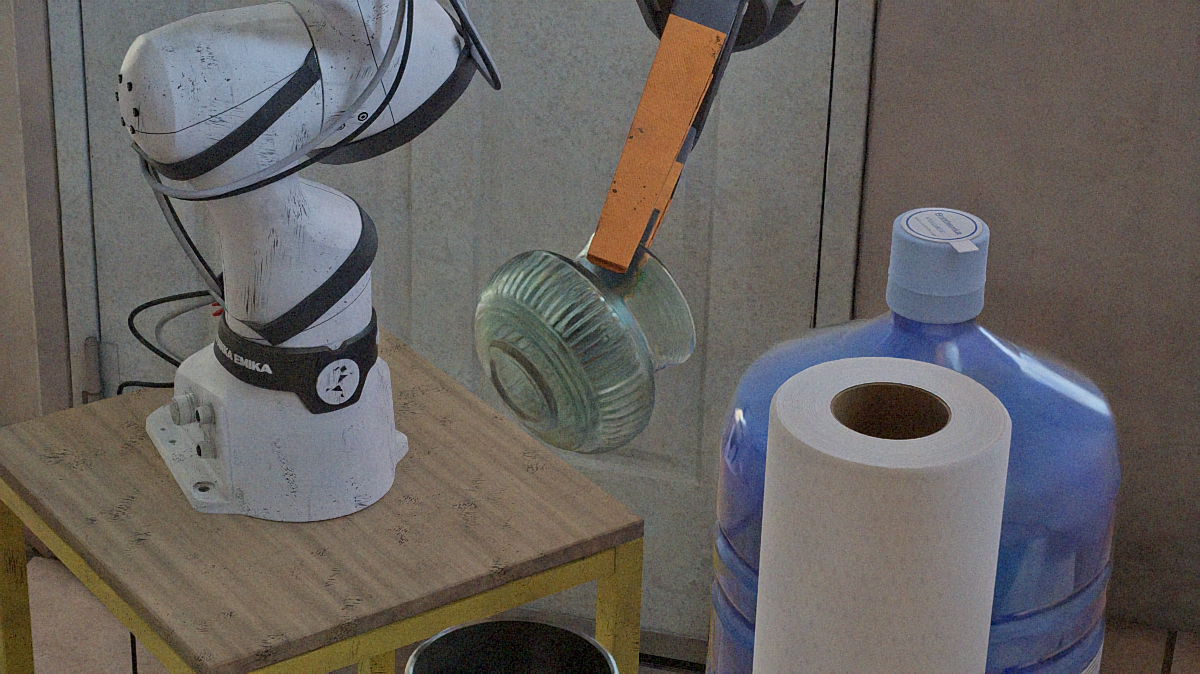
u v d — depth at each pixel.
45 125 3.012
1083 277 2.760
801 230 2.822
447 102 2.017
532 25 2.804
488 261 2.945
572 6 2.783
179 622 1.961
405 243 2.963
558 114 2.839
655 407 2.959
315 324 2.034
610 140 2.836
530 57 2.820
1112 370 2.796
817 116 2.763
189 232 3.024
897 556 0.975
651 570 3.050
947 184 2.757
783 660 1.016
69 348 3.136
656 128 1.164
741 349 2.900
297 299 2.021
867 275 2.824
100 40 2.947
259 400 2.063
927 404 1.014
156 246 3.041
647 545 3.038
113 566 2.025
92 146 3.008
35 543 3.275
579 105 2.829
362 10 1.912
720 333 2.899
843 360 1.033
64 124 3.000
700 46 1.178
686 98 1.170
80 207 3.041
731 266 2.861
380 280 2.983
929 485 0.964
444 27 2.004
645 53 2.784
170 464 2.151
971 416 0.996
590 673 1.137
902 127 2.743
